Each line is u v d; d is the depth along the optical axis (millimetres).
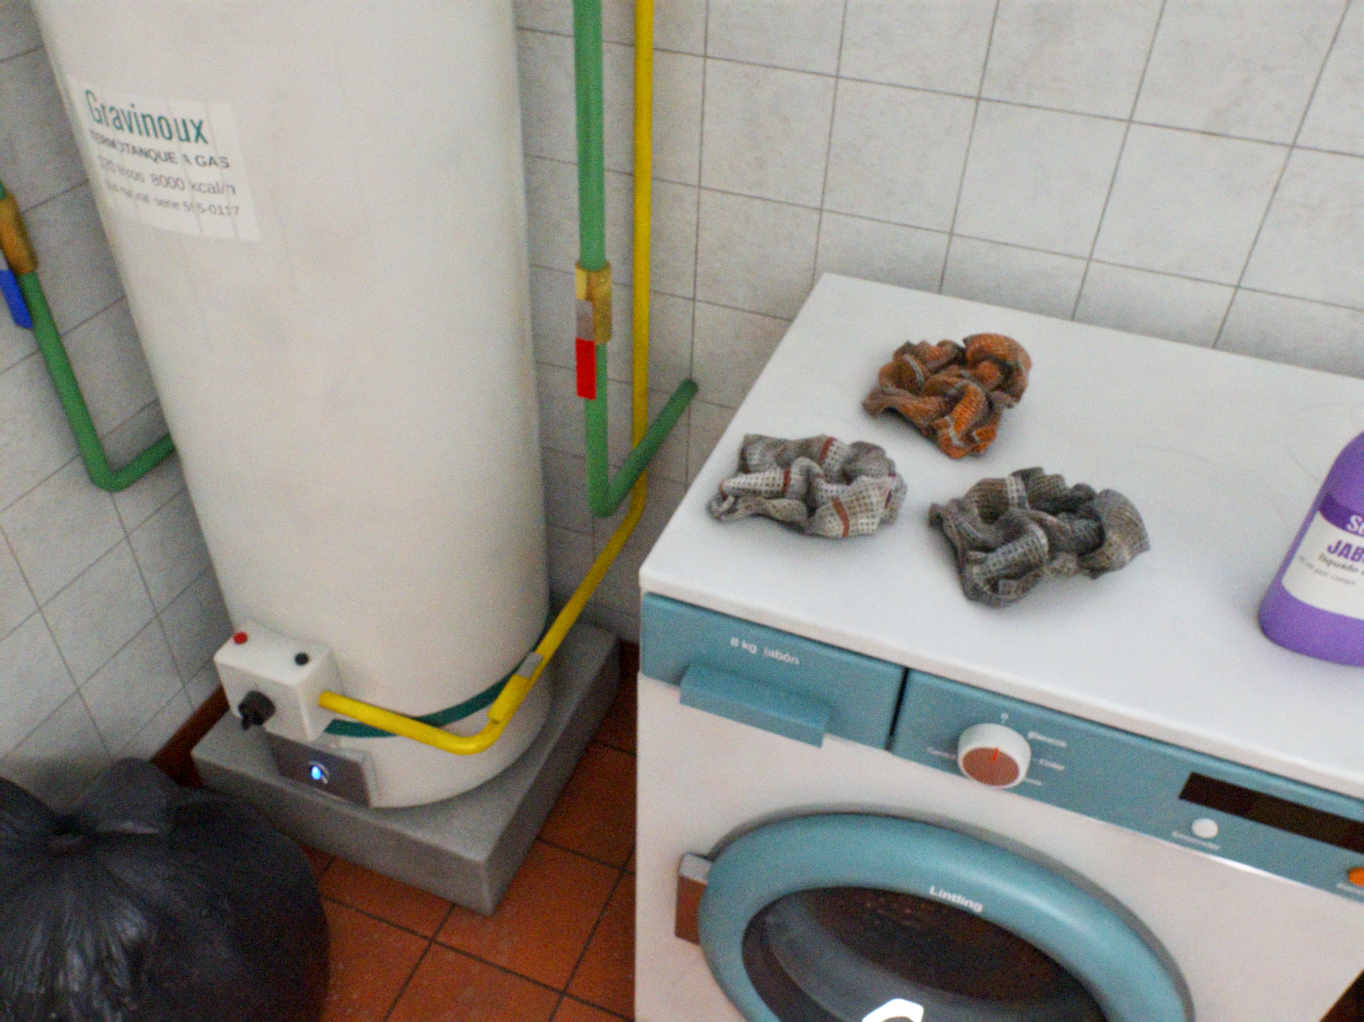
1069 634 826
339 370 1073
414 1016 1444
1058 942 878
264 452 1133
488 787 1556
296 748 1460
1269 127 1056
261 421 1107
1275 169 1076
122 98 918
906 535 908
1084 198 1158
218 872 1232
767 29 1174
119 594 1494
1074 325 1183
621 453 1608
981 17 1091
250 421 1109
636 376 1461
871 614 836
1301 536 787
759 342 1409
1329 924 823
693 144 1282
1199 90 1059
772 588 855
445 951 1515
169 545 1562
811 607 840
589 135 974
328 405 1095
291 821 1601
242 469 1157
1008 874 881
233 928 1225
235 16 860
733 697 877
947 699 823
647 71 1209
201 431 1150
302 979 1299
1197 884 849
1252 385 1101
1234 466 995
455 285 1087
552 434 1636
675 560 877
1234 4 1008
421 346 1096
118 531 1462
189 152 931
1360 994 1504
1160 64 1058
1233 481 977
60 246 1265
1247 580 877
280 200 958
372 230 1000
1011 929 892
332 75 906
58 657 1419
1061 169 1149
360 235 997
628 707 1856
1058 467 986
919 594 854
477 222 1077
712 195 1312
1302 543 781
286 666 1282
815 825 949
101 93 926
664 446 1571
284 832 1632
